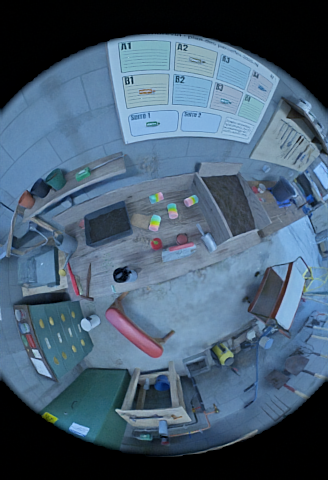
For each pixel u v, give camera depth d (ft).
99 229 2.735
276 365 1.769
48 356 1.499
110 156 1.648
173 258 2.693
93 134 1.168
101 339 4.266
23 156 0.690
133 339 3.143
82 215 2.804
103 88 0.517
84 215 2.842
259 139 1.691
